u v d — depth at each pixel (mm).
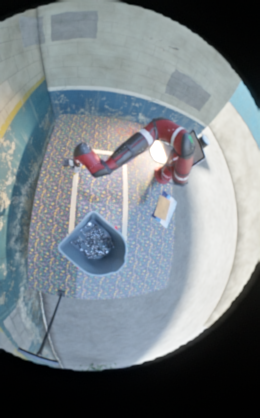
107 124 1176
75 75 1121
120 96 1440
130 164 1009
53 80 1172
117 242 669
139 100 1445
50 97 1478
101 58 839
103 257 729
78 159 550
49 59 810
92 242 777
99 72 1065
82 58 848
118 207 875
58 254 737
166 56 529
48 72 1021
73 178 941
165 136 397
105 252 743
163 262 714
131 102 1518
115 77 1119
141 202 894
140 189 932
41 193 888
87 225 819
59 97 1497
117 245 667
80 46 657
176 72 710
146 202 895
